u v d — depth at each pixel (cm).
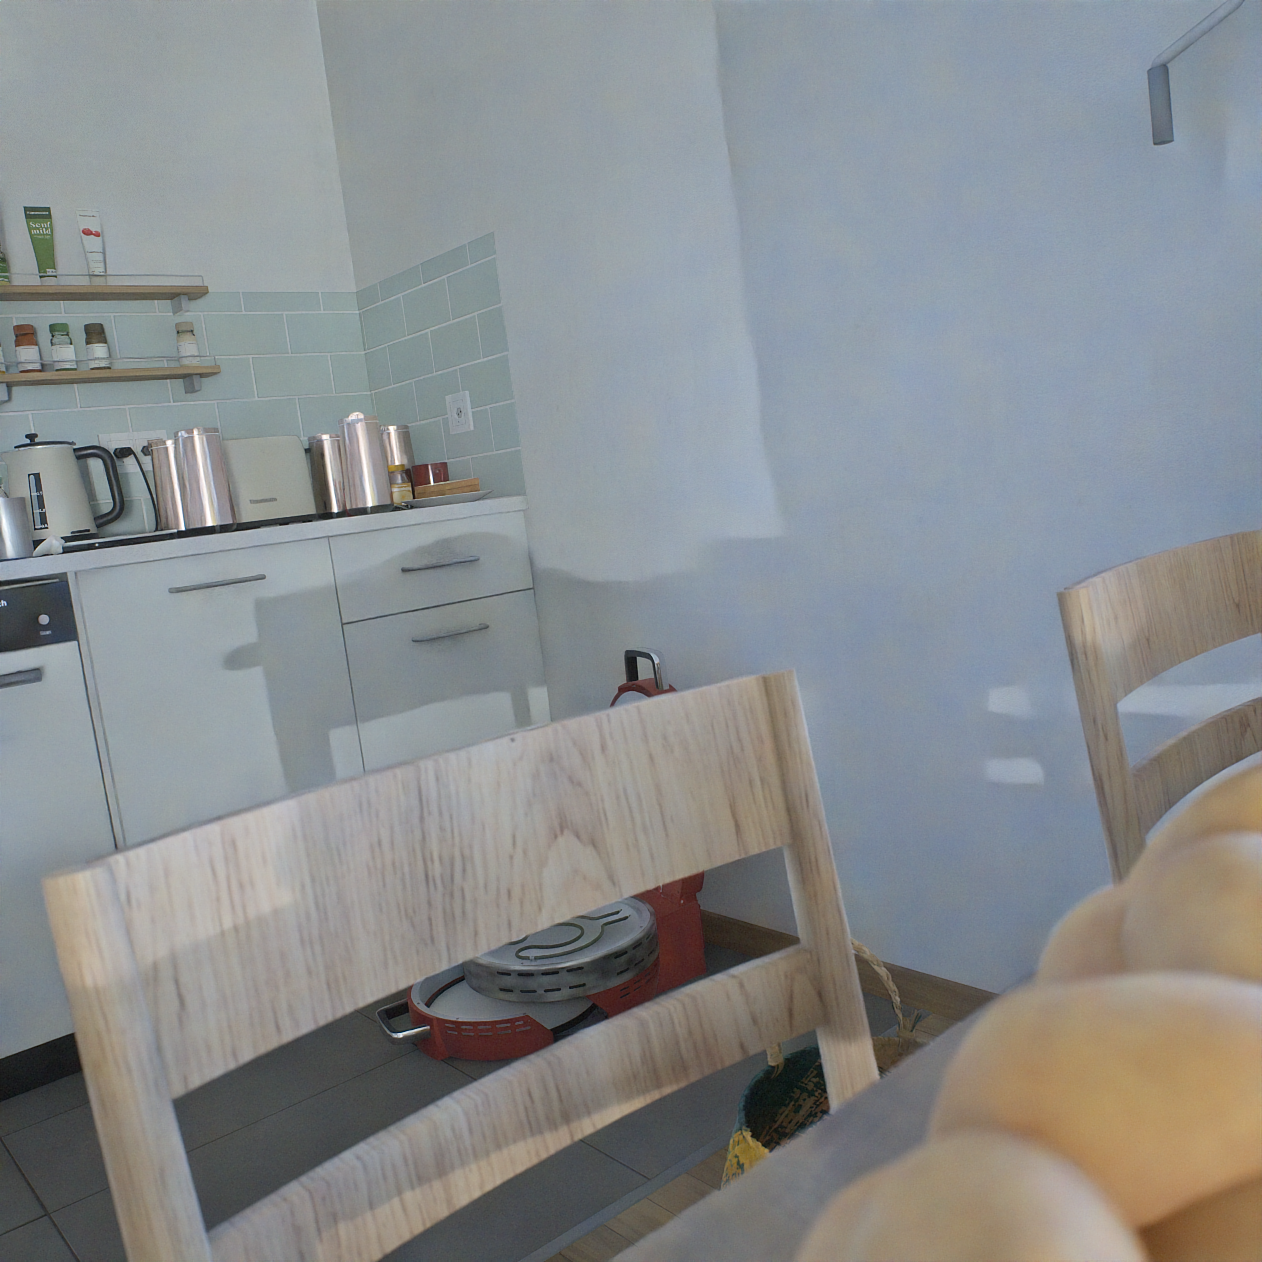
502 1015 199.0
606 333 221.2
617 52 205.9
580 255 223.0
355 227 284.8
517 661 250.5
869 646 186.2
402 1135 49.6
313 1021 47.3
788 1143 25.3
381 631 229.6
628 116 206.7
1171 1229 14.0
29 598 188.7
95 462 250.5
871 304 174.6
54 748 191.9
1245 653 141.8
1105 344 148.4
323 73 283.1
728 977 61.4
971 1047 16.4
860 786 192.7
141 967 42.5
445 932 52.0
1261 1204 13.8
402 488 257.8
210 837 45.3
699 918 212.3
